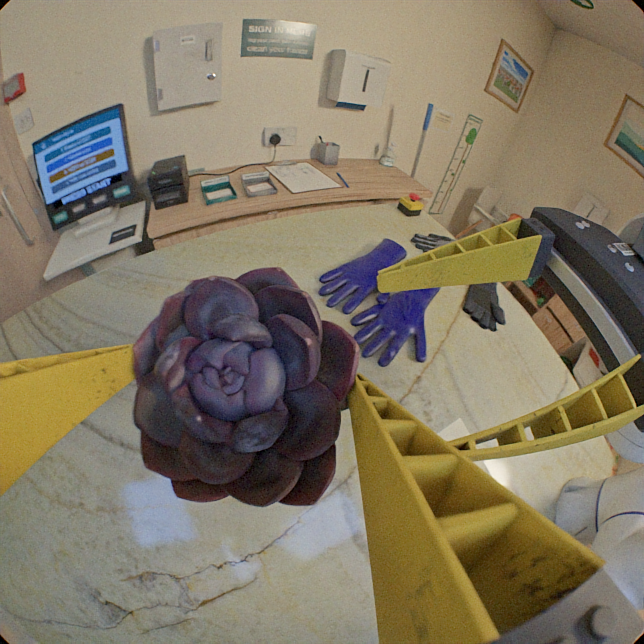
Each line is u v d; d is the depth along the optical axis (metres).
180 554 0.236
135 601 0.154
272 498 0.067
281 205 0.792
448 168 1.451
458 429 0.416
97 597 0.125
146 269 0.551
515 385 0.488
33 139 0.330
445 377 0.482
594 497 0.226
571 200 1.144
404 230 0.790
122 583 0.168
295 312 0.088
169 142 0.715
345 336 0.085
